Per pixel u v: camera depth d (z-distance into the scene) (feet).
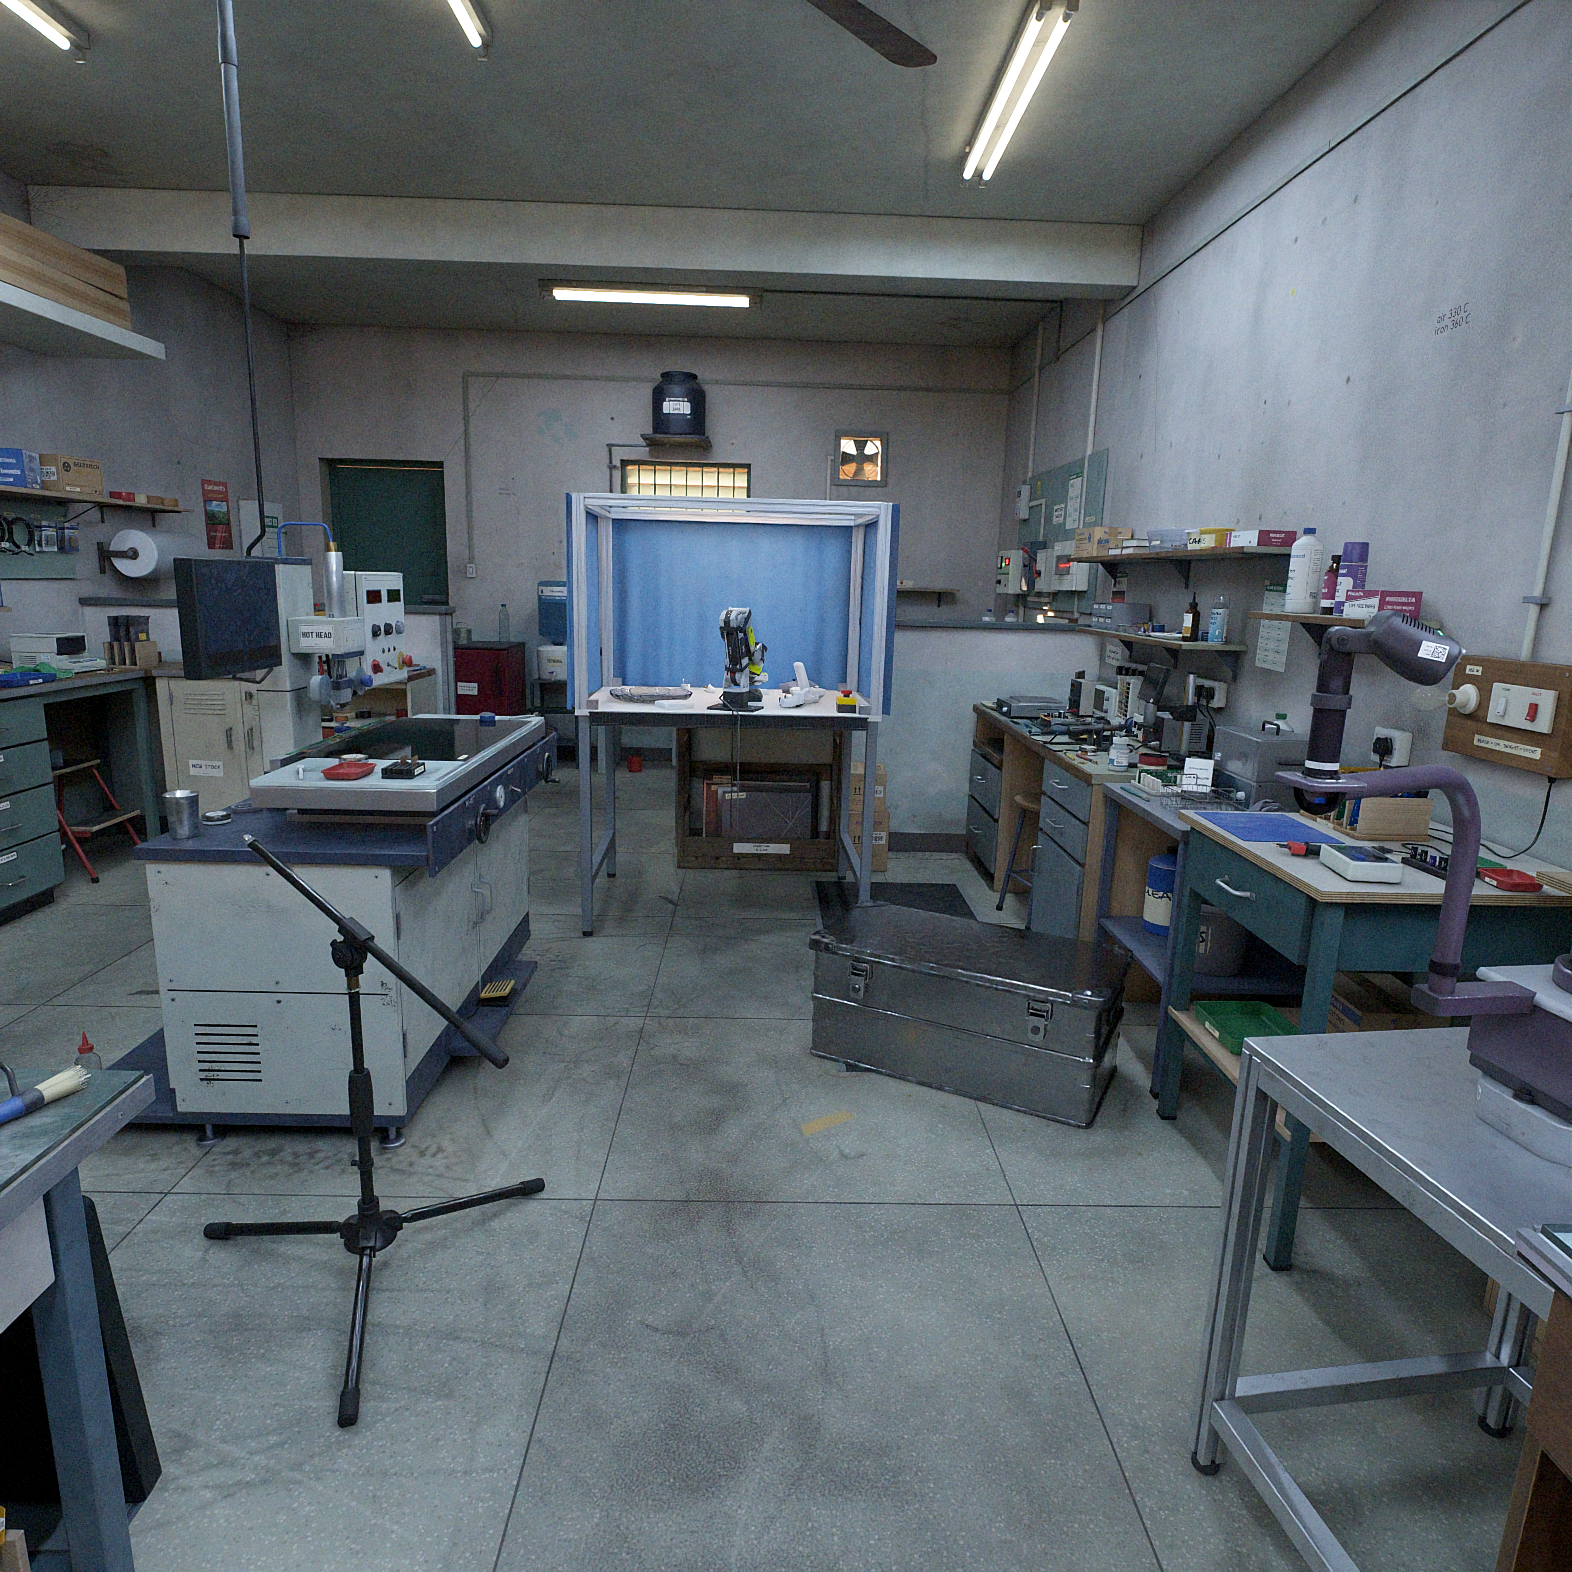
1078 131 11.396
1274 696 10.325
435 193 13.840
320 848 6.956
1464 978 7.440
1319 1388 4.934
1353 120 9.111
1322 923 5.987
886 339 21.490
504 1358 5.560
